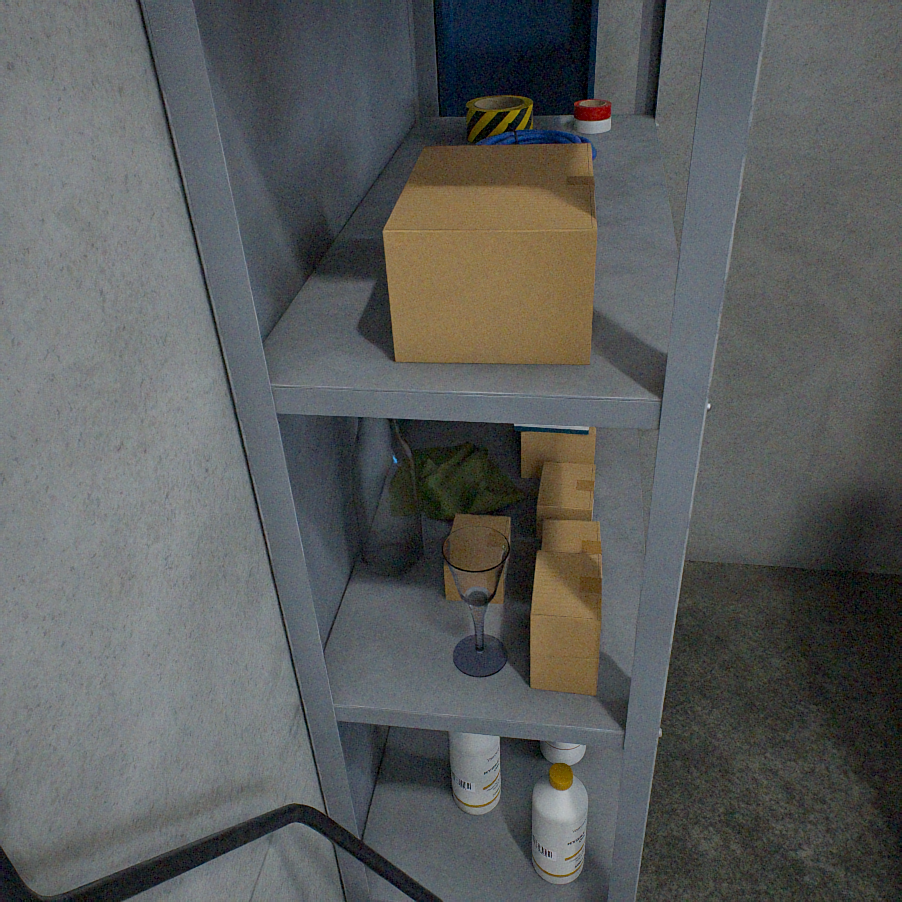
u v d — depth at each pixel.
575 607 0.905
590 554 0.972
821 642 2.220
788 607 2.326
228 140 0.697
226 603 0.749
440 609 1.076
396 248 0.680
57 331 0.491
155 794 0.637
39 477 0.481
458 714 0.943
